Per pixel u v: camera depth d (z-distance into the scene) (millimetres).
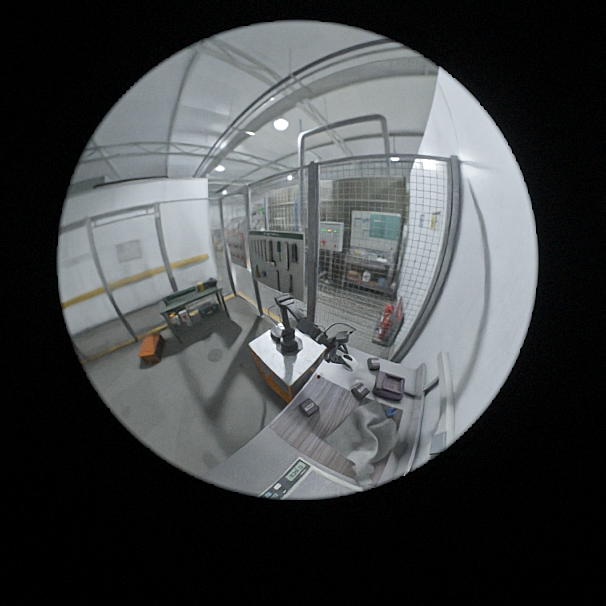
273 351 831
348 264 3653
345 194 3196
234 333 1888
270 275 1748
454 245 515
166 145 2343
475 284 278
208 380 1042
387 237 2588
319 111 2440
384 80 956
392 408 309
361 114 2407
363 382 534
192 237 2909
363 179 2776
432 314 651
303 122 3192
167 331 1587
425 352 533
